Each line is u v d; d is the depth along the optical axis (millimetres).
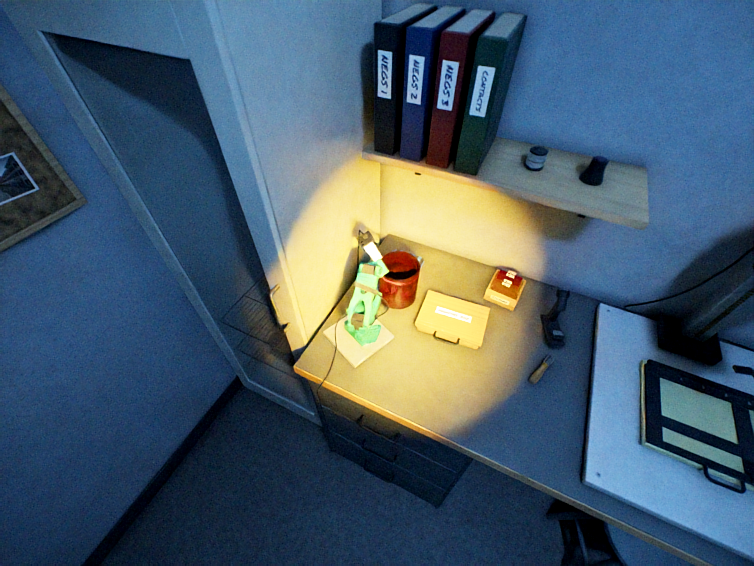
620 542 1044
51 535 1178
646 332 1056
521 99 873
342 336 1056
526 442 868
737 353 1010
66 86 724
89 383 1120
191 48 522
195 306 1305
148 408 1379
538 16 753
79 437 1151
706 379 925
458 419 904
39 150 805
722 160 782
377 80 770
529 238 1131
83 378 1097
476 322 1052
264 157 656
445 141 796
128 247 1088
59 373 1026
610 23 712
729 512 751
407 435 1020
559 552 1442
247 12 522
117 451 1311
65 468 1143
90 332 1069
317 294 1059
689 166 816
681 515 747
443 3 810
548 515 1504
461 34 645
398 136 867
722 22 646
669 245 955
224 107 573
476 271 1254
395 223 1342
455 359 1019
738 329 1031
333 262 1086
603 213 738
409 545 1455
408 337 1068
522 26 728
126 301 1142
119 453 1323
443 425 894
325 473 1631
